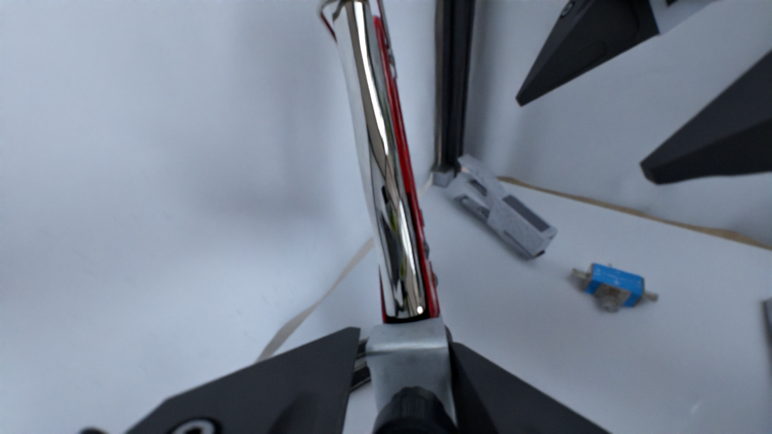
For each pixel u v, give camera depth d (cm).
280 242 27.2
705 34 26.4
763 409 22.3
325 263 33.8
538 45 34.7
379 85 10.3
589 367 25.9
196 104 18.0
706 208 34.0
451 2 33.6
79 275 16.3
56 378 17.1
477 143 46.9
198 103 18.0
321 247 32.4
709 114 5.8
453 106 41.3
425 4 33.2
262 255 26.7
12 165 13.2
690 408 22.9
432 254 38.0
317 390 5.9
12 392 16.0
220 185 21.3
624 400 23.8
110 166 16.3
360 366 28.0
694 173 6.0
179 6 15.6
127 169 17.0
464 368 7.8
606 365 25.9
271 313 30.9
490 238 38.7
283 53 22.0
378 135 10.1
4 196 13.3
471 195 45.8
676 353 25.8
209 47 17.3
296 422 5.2
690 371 24.7
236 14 18.3
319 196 30.0
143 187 17.9
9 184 13.3
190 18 16.1
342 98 28.3
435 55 38.8
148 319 20.1
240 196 22.6
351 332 9.2
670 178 6.3
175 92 17.1
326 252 33.5
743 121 5.2
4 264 13.9
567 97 35.5
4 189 13.2
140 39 15.1
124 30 14.6
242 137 20.8
